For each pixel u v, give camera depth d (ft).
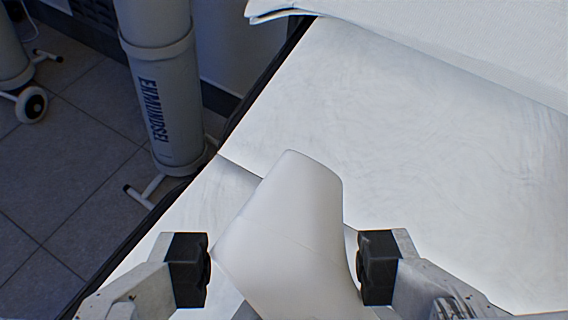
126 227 3.449
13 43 3.827
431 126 0.888
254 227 0.376
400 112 0.906
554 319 0.249
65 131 4.015
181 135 3.202
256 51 3.363
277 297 0.355
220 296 0.709
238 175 0.860
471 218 0.797
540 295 0.726
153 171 3.811
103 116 4.167
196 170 3.636
